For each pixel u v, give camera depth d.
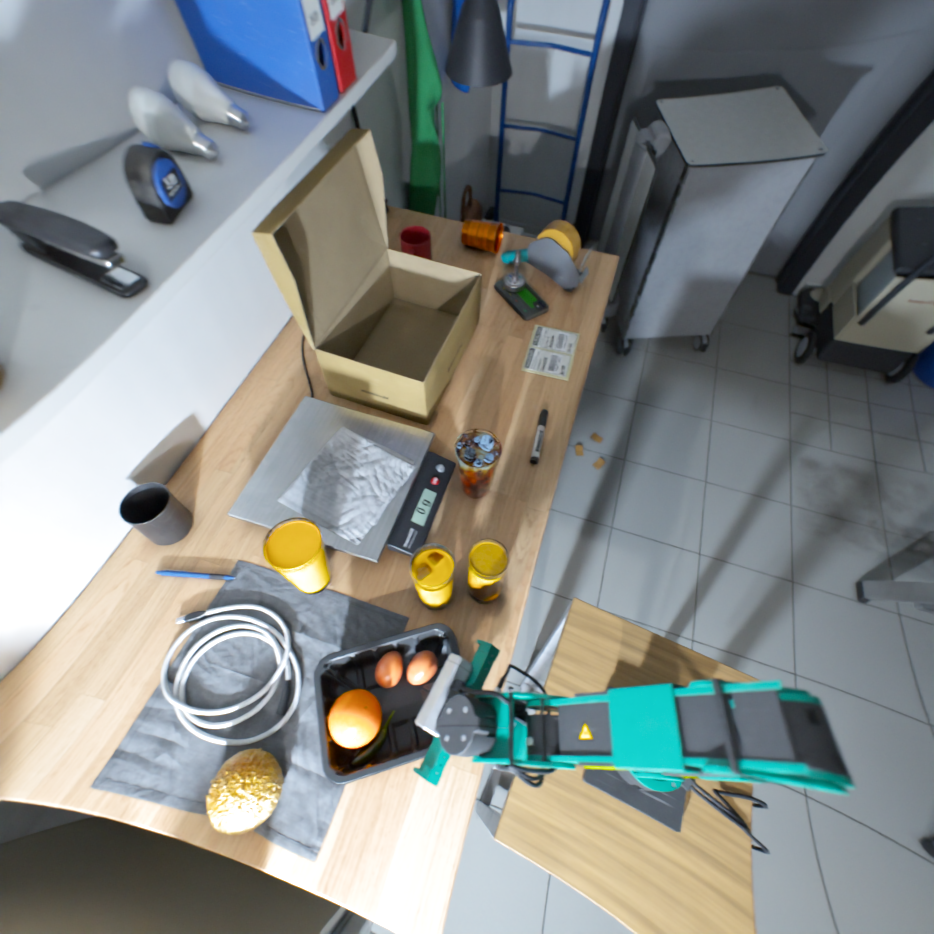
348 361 1.016
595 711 0.534
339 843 0.722
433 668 0.807
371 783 0.759
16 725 0.801
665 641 0.877
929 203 2.274
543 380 1.183
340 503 0.945
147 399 0.919
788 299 2.674
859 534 1.969
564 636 0.877
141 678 0.828
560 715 0.567
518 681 1.659
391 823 0.734
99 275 0.604
